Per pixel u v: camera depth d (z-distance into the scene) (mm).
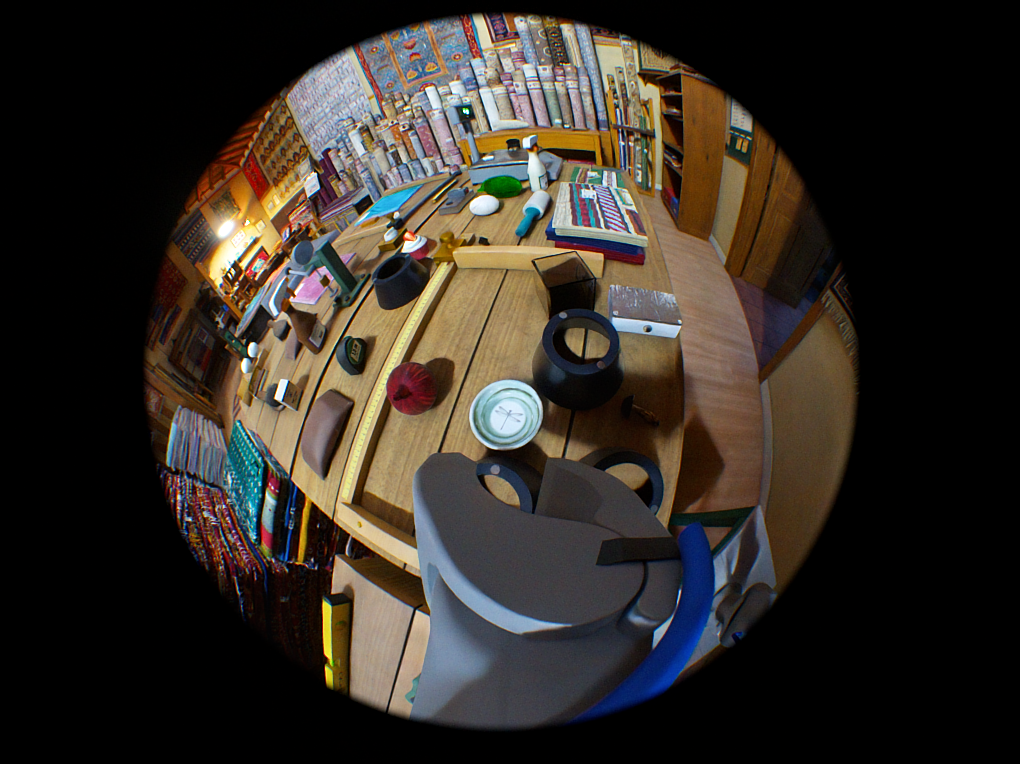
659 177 2027
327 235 1380
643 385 343
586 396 329
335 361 497
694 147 797
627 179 709
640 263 451
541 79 967
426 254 601
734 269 1291
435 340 456
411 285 508
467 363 419
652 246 480
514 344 419
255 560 314
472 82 1086
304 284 812
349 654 126
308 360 561
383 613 199
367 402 428
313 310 681
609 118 1472
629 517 66
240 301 3048
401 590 265
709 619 115
